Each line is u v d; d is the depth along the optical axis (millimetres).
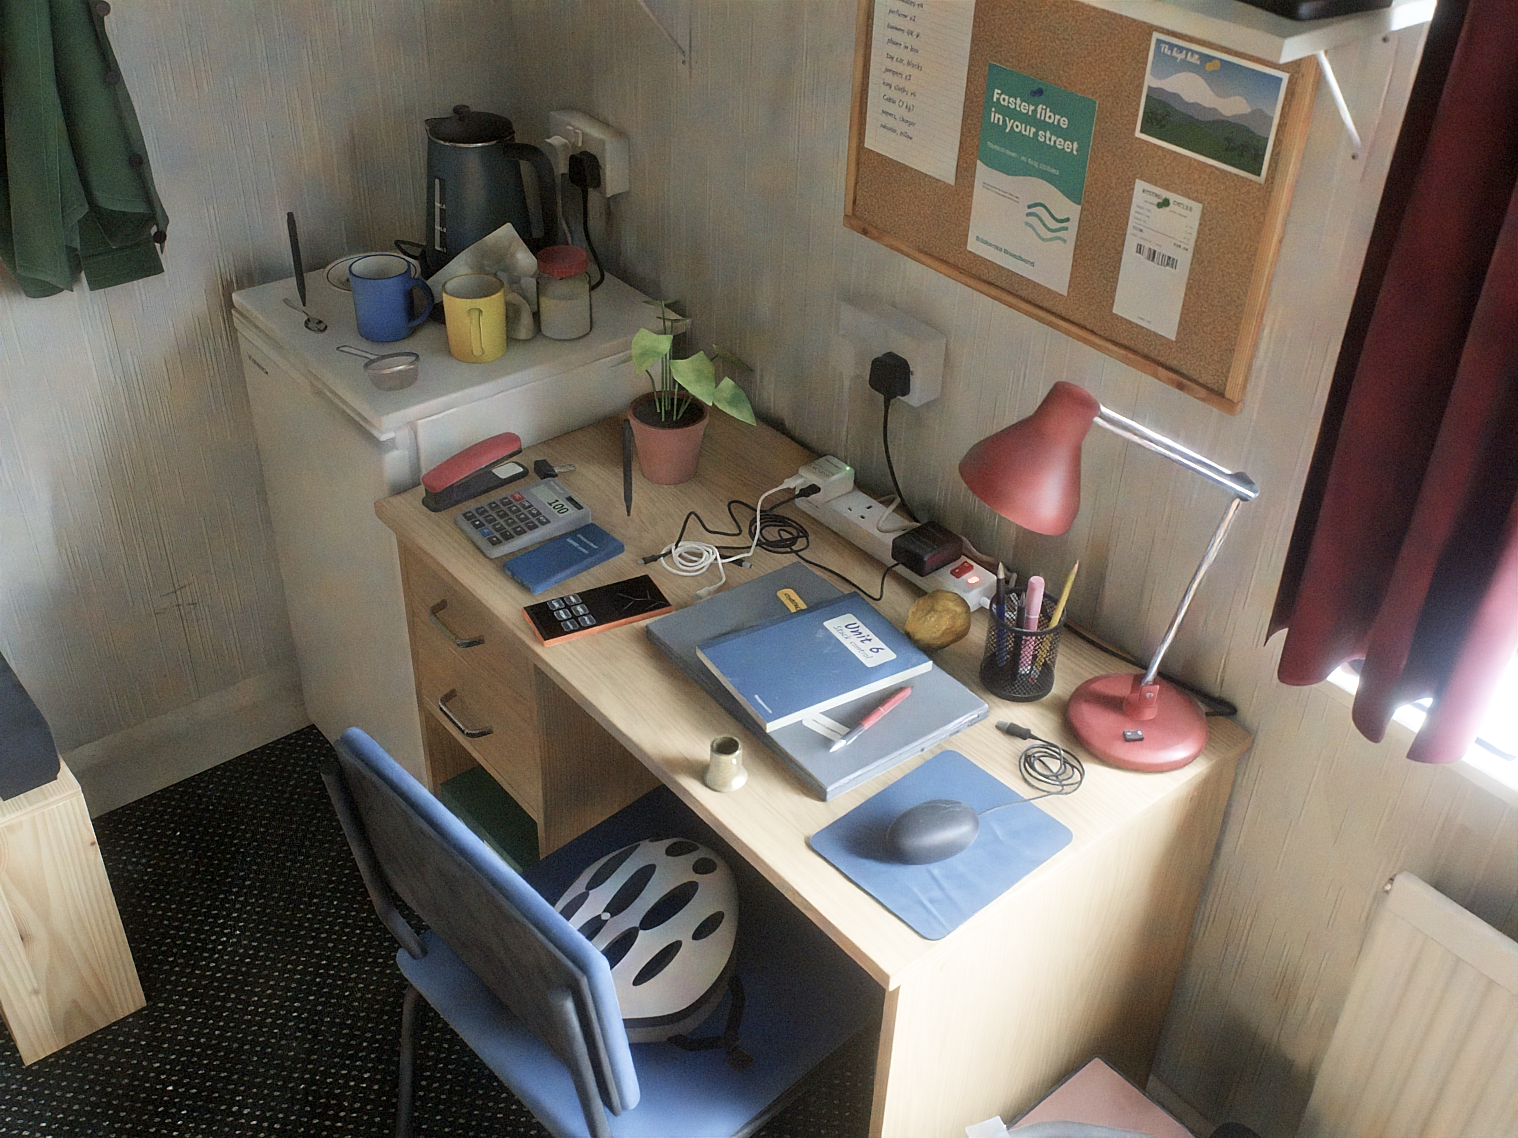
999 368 1782
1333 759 1599
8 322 2074
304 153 2229
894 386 1838
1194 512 1629
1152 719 1622
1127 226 1553
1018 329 1737
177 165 2120
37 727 1919
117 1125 2060
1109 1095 1678
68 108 1846
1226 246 1469
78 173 1979
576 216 2397
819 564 1873
